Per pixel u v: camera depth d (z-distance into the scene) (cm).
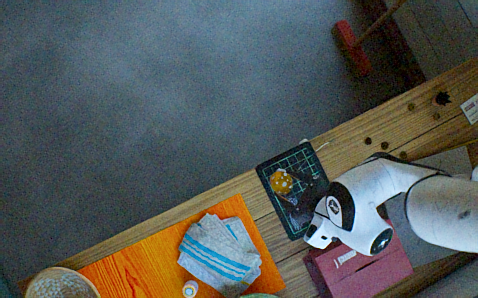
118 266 118.4
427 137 121.0
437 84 122.2
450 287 110.5
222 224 116.6
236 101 212.3
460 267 119.1
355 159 120.6
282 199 109.1
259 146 210.7
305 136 211.0
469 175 117.2
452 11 147.1
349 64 213.6
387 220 107.0
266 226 119.3
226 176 209.7
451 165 118.3
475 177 84.7
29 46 214.6
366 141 120.6
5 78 213.4
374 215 81.5
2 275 204.9
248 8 215.7
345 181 82.1
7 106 212.3
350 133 121.1
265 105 212.1
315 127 211.3
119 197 208.9
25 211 208.4
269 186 119.8
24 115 211.9
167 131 211.2
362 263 106.2
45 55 214.2
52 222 208.0
